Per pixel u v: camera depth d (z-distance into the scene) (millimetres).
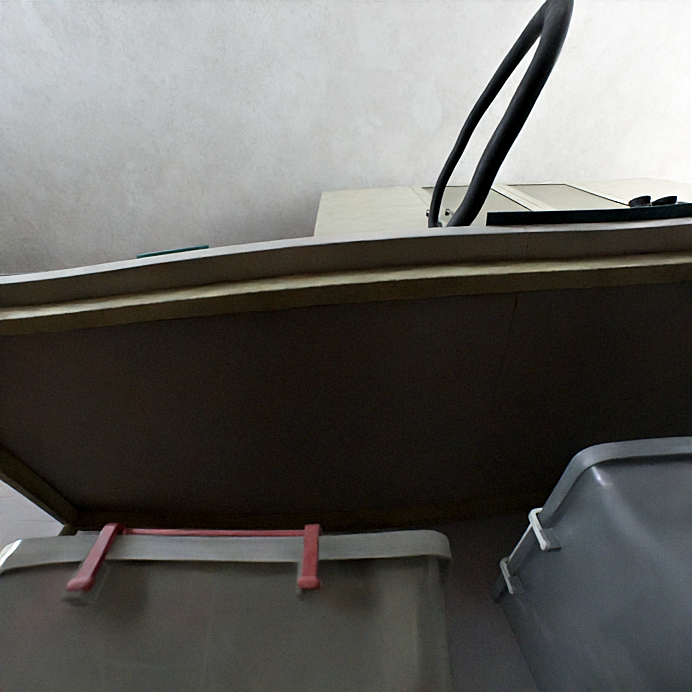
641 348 447
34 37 1639
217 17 1586
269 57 1689
